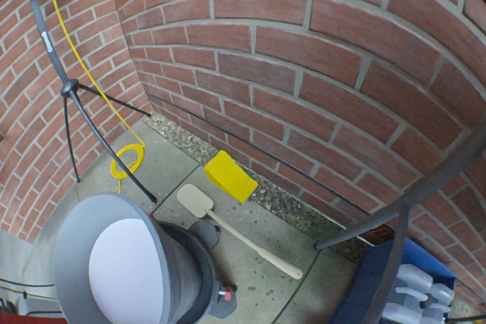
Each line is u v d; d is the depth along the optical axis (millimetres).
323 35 197
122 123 794
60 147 494
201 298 337
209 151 747
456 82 81
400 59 139
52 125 411
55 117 412
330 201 496
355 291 356
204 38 334
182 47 401
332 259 475
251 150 581
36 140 348
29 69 176
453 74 79
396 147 238
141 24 395
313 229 542
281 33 236
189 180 657
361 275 388
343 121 293
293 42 237
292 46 245
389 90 186
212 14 269
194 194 565
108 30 418
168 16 321
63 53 296
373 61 174
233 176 617
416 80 140
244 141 563
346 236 318
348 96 249
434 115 144
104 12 335
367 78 200
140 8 330
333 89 260
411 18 81
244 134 539
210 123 618
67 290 124
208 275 373
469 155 60
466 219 143
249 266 479
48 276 316
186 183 649
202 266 386
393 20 105
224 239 529
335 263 466
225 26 280
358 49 178
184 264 253
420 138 188
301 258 487
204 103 550
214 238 426
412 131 195
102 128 692
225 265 481
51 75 298
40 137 365
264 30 248
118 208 242
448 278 190
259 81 352
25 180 322
